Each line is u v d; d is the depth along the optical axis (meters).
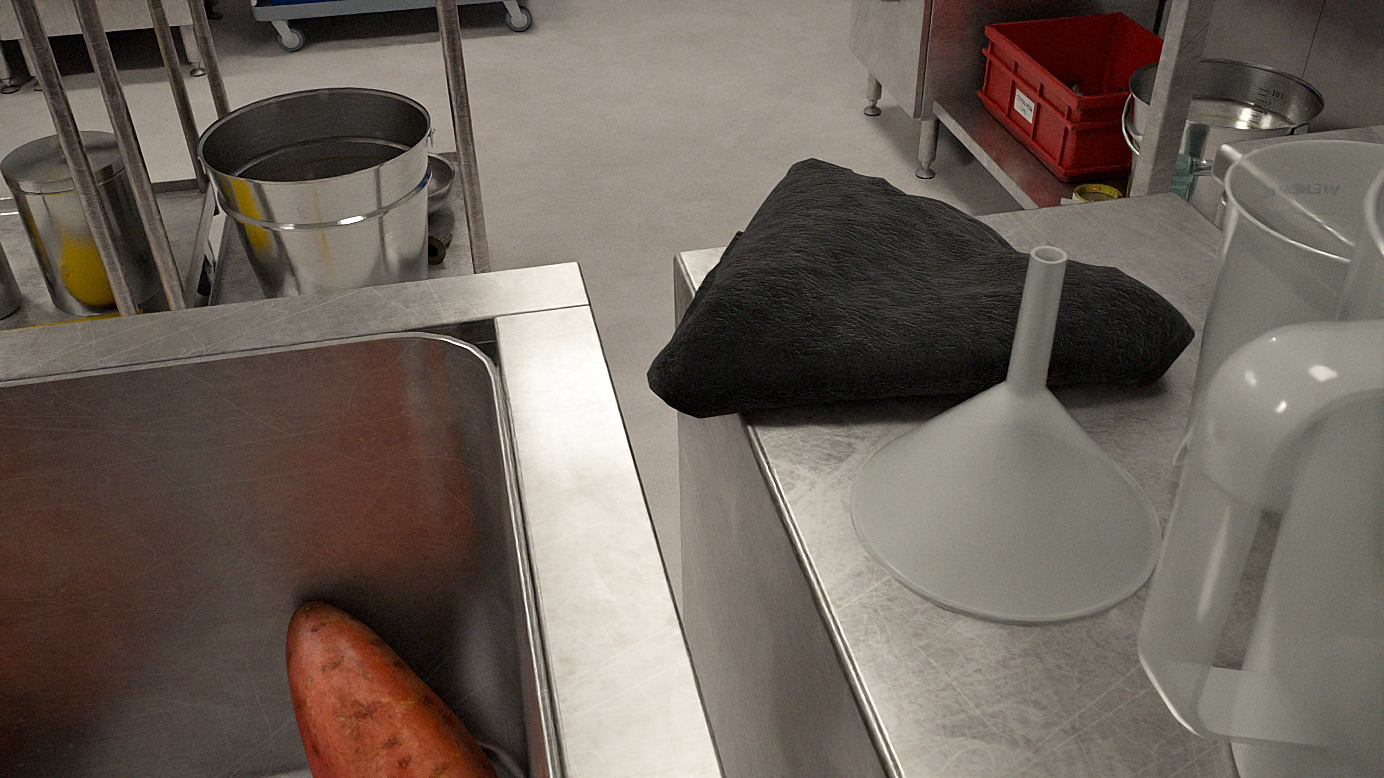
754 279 0.537
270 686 0.702
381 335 0.594
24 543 0.614
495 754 0.753
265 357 0.586
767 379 0.521
